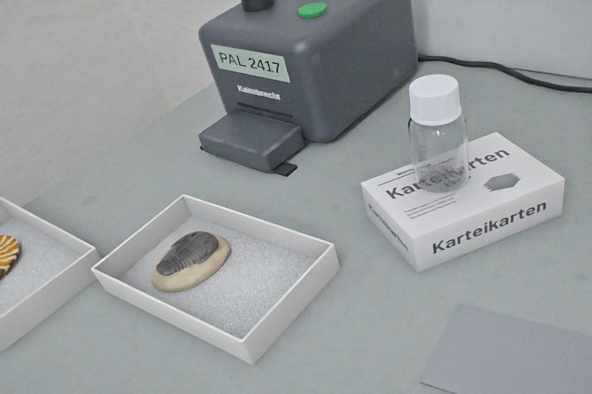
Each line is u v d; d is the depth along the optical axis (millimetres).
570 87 586
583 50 590
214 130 618
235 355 425
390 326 422
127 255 511
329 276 463
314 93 558
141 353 447
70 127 1123
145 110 1233
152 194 602
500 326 402
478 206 442
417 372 390
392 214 453
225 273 489
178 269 481
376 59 606
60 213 608
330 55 551
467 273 445
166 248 527
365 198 495
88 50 1100
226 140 598
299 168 588
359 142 602
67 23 1056
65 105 1102
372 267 468
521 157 475
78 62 1093
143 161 654
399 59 636
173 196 593
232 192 579
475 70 666
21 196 1095
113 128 1191
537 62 628
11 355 470
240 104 635
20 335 481
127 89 1186
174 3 1034
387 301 439
